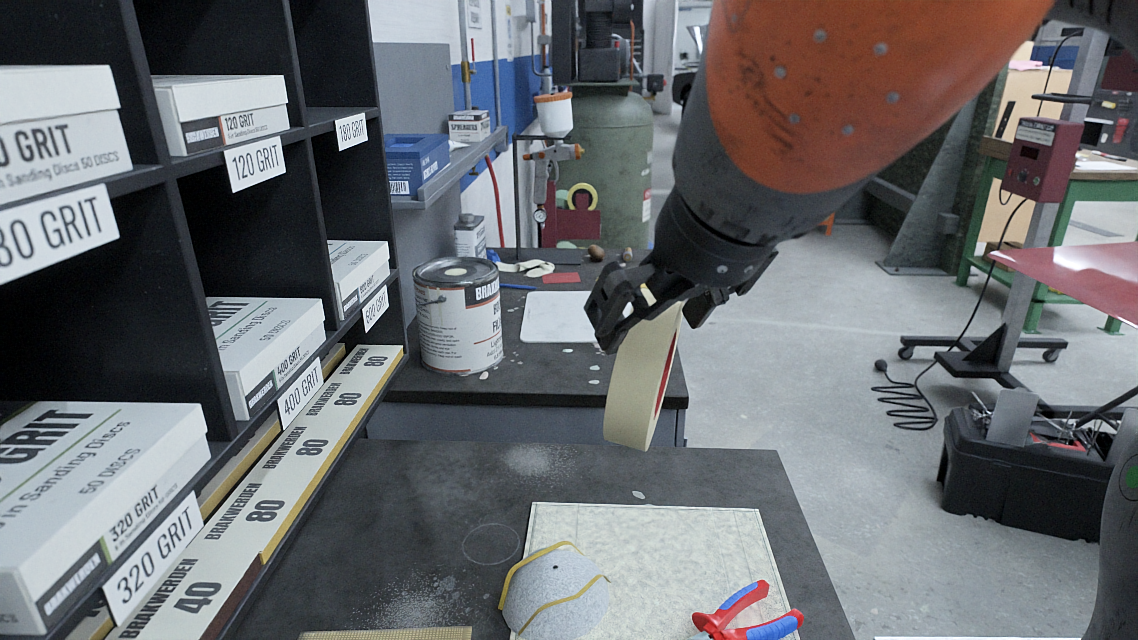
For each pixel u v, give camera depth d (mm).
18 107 321
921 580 1922
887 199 5193
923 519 2169
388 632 694
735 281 406
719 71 290
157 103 418
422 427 1233
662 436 1214
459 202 1949
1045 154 2441
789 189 310
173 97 439
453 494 911
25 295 466
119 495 393
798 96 263
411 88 1454
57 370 490
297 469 671
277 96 573
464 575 772
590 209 2586
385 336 947
